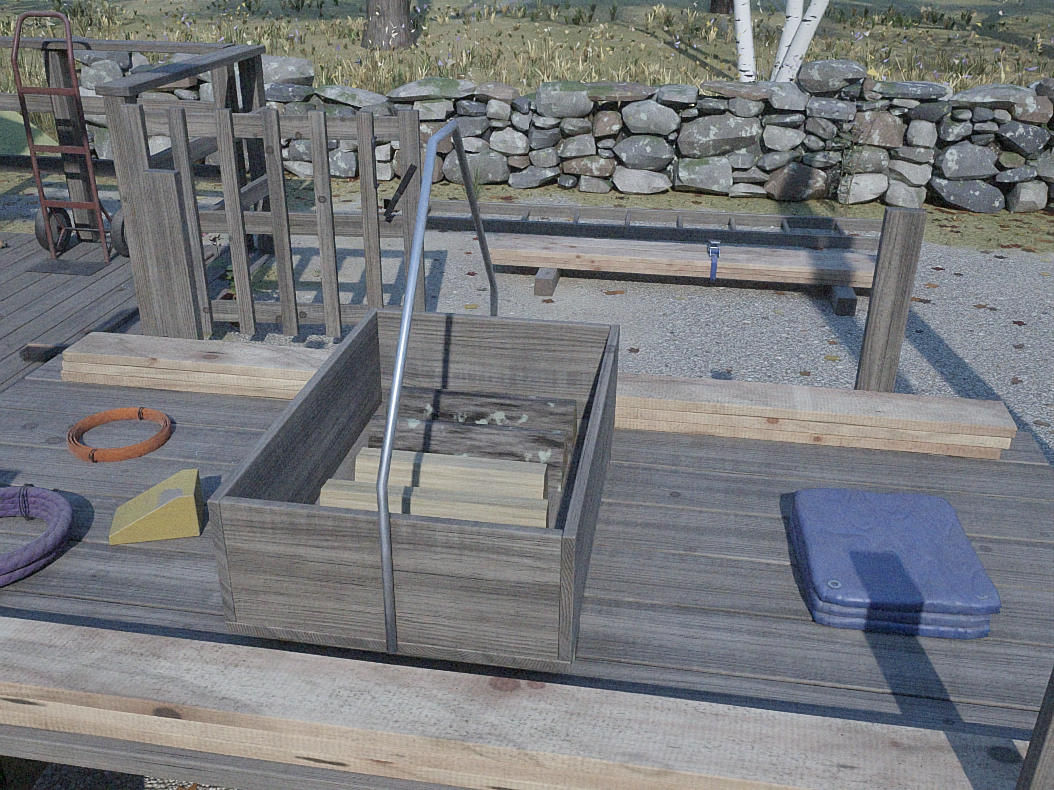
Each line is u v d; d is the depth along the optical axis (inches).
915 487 80.55
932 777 49.41
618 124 252.13
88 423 87.66
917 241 84.19
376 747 52.38
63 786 83.04
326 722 52.33
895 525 70.32
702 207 247.42
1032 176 240.01
